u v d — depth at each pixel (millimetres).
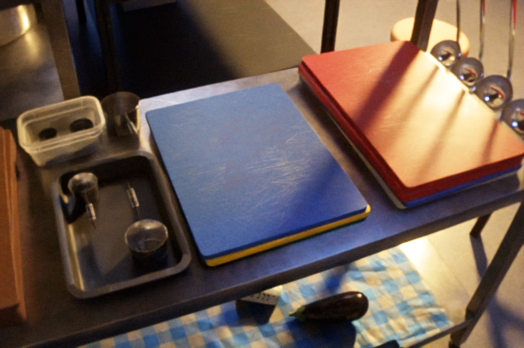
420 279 1471
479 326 1573
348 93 1107
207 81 2069
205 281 832
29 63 1285
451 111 1074
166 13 2487
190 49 2243
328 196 920
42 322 767
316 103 1173
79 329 762
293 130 1046
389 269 1495
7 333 749
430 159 965
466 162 962
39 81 1226
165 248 839
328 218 884
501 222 1885
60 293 806
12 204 886
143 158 997
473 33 2928
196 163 973
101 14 1676
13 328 756
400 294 1434
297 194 922
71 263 816
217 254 830
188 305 816
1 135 999
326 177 954
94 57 2637
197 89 1203
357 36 2832
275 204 904
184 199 908
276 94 1132
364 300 1316
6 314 734
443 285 1457
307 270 877
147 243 877
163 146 1005
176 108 1091
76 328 763
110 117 1042
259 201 908
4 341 739
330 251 880
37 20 1455
